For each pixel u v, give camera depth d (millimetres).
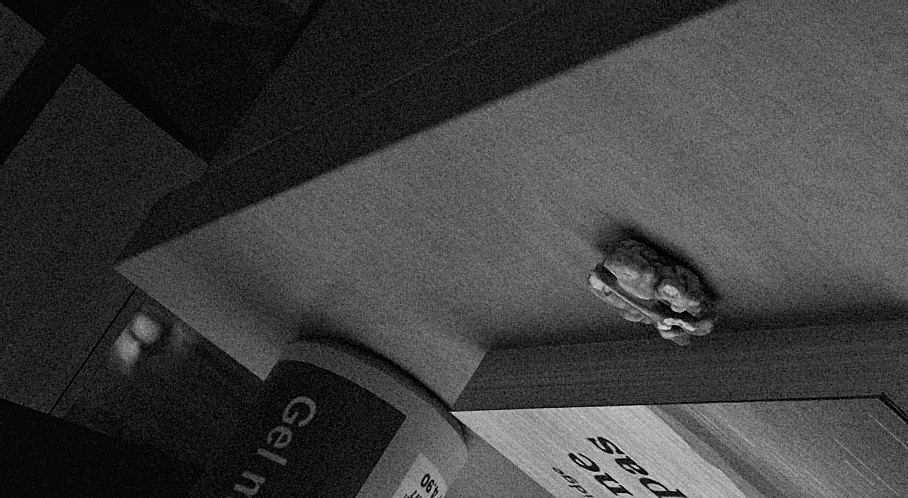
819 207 466
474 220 562
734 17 419
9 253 2984
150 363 4531
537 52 497
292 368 690
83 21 1800
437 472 694
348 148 582
